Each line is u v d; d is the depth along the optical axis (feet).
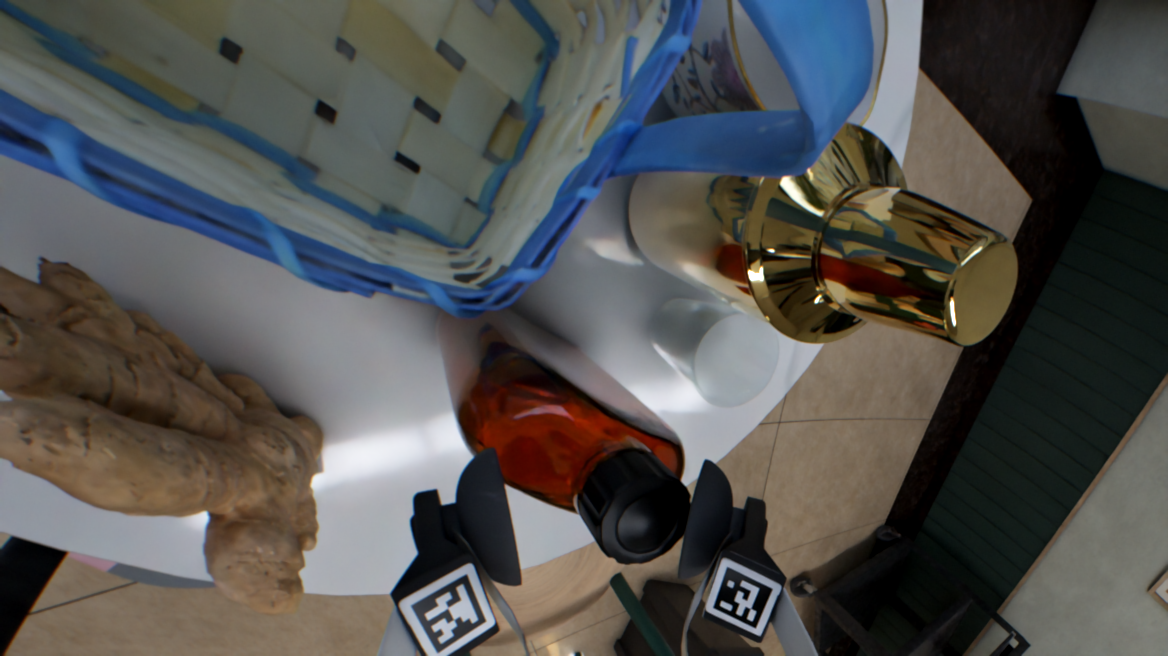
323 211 0.174
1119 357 4.389
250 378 0.248
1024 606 7.325
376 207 0.233
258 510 0.242
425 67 0.182
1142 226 3.296
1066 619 6.840
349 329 0.315
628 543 0.351
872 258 0.322
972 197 2.942
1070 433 5.393
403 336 0.378
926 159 2.361
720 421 1.038
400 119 0.201
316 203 0.169
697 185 0.335
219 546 0.208
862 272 0.339
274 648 1.482
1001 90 2.044
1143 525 5.281
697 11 0.174
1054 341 4.854
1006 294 0.350
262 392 0.264
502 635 1.736
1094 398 4.905
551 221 0.255
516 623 0.230
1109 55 1.812
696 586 4.960
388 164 0.221
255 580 0.240
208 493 0.172
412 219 0.269
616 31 0.199
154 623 0.885
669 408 0.892
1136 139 2.356
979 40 1.619
